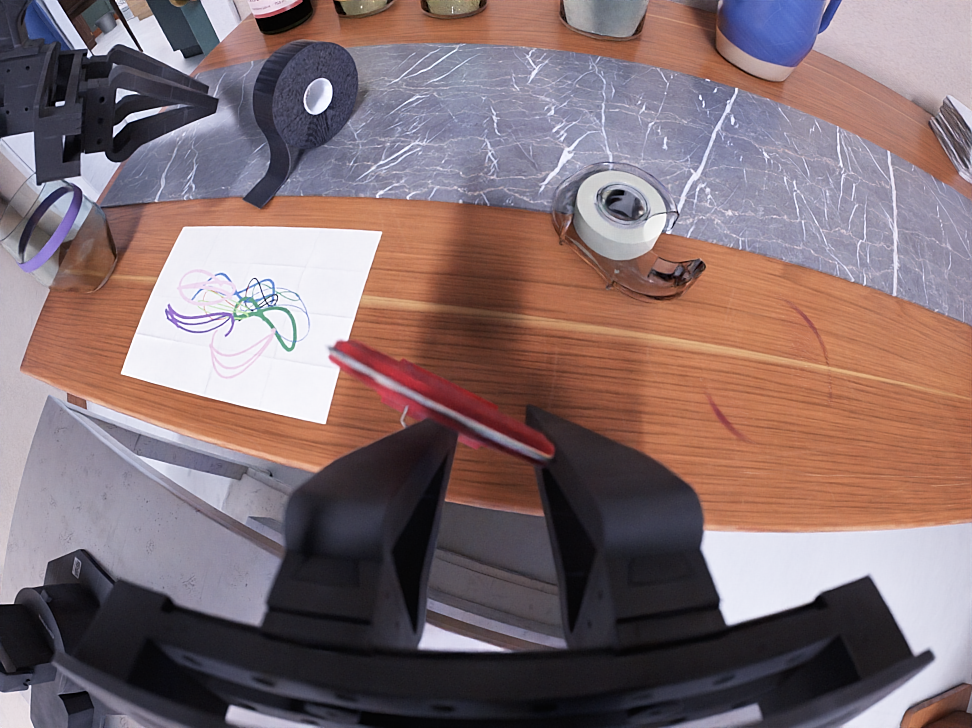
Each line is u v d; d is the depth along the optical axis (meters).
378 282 0.251
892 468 0.195
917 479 0.190
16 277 0.929
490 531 0.997
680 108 0.303
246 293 0.253
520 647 0.320
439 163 0.281
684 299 0.241
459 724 0.062
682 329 0.234
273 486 0.912
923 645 0.727
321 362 0.234
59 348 0.249
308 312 0.246
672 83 0.317
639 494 0.072
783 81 0.335
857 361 0.222
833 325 0.232
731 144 0.287
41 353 0.249
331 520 0.069
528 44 0.344
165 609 0.056
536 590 0.812
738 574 0.918
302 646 0.056
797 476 0.200
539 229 0.260
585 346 0.232
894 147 0.308
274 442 0.219
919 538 0.872
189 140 0.319
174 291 0.258
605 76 0.318
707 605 0.057
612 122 0.294
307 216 0.273
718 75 0.330
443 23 0.367
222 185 0.289
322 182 0.280
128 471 0.366
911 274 0.243
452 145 0.287
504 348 0.234
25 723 0.368
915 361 0.219
